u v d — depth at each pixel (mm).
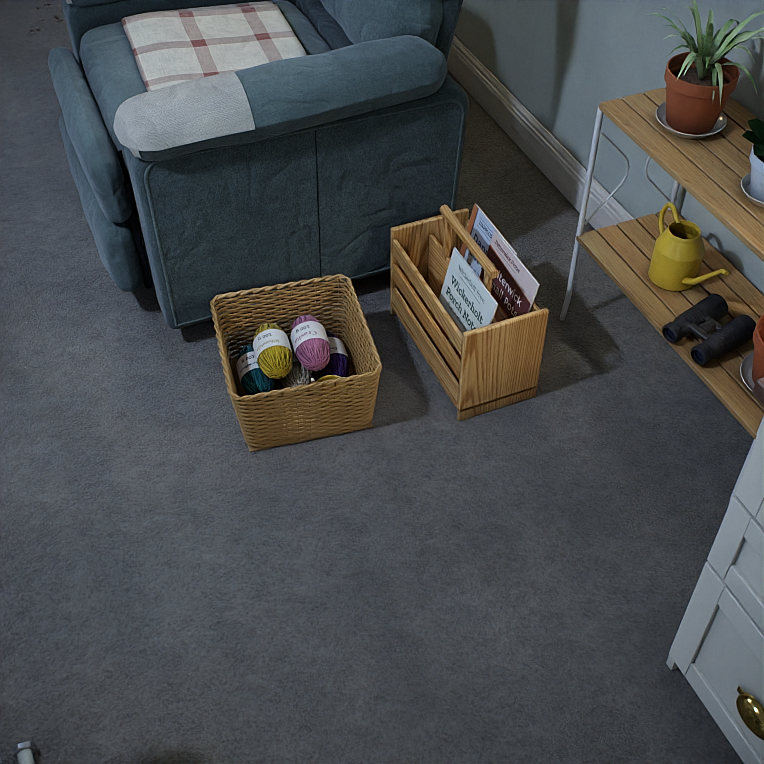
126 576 1972
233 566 1988
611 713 1772
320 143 2166
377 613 1913
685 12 2154
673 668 1824
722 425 2244
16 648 1864
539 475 2146
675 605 1924
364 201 2324
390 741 1738
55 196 2858
